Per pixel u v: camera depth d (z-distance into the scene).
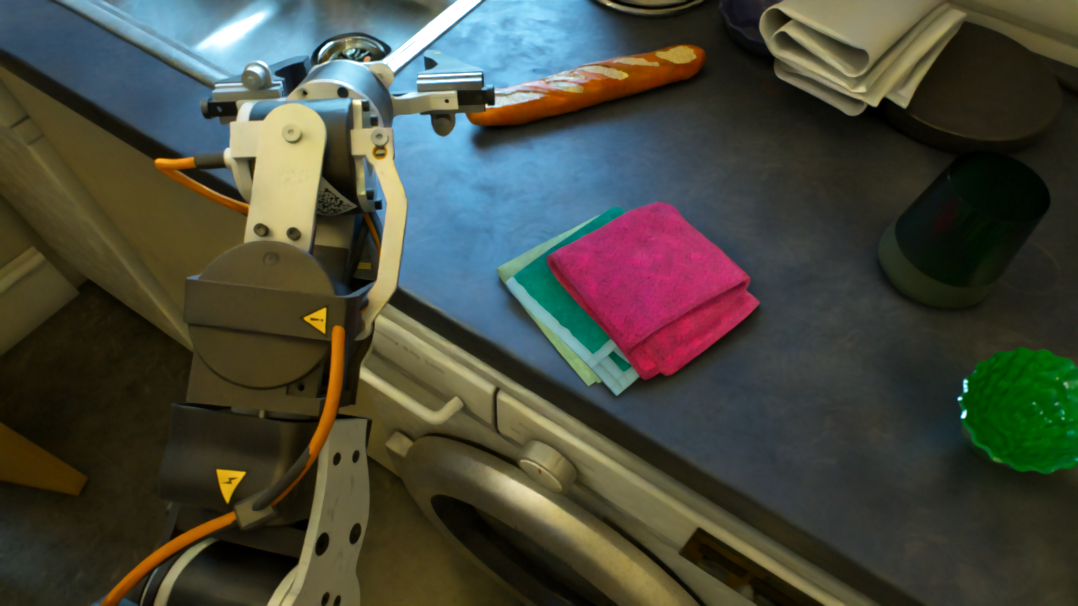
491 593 1.276
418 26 0.984
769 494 0.460
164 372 1.501
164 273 1.117
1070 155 0.643
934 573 0.436
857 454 0.477
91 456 1.396
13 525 1.319
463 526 0.983
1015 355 0.524
